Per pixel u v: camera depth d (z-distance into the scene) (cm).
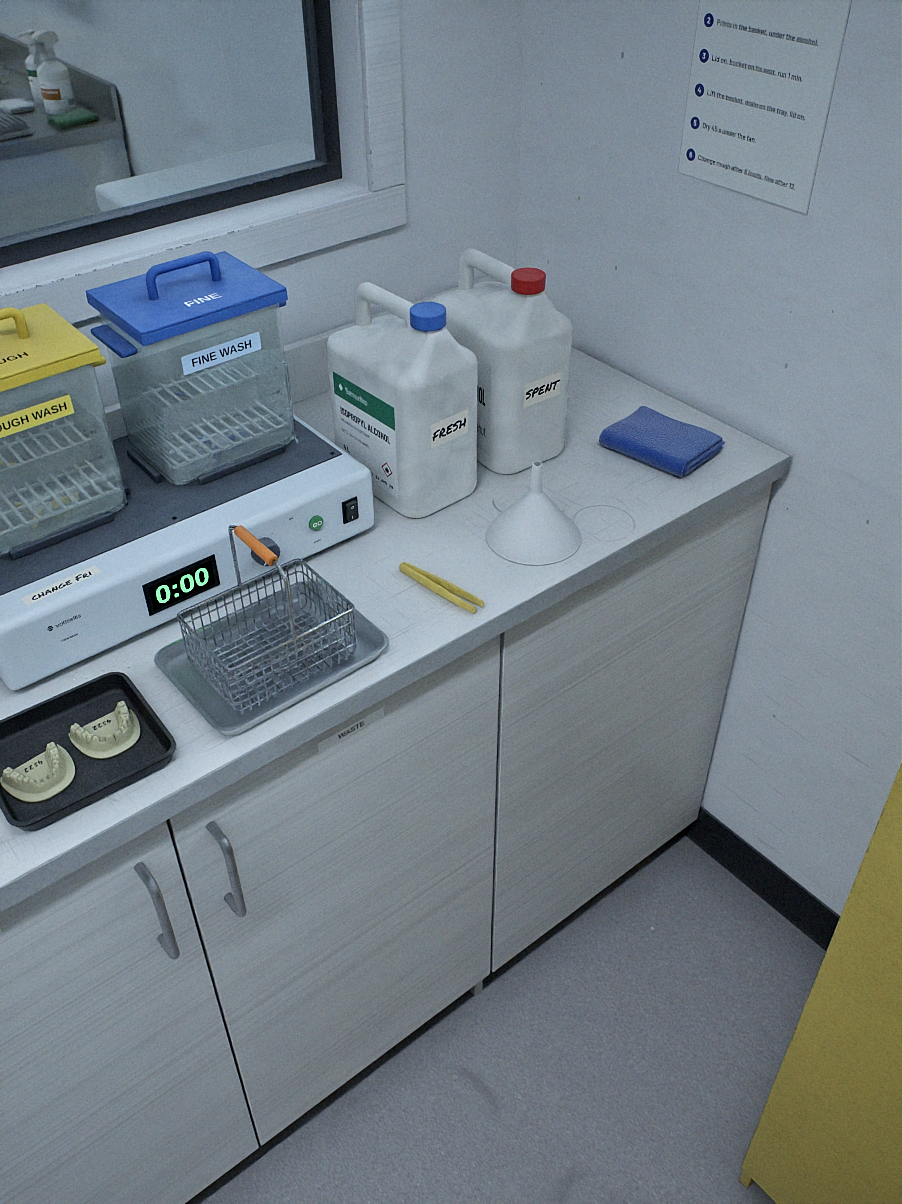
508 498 141.3
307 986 141.7
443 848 146.1
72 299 132.8
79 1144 126.6
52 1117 120.5
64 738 108.6
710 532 148.8
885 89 118.3
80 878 103.7
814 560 154.6
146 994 120.0
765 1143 145.0
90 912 107.1
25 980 106.1
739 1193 158.4
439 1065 174.1
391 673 120.0
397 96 147.5
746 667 175.6
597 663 147.3
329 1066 157.5
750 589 167.4
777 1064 173.5
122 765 105.7
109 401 144.5
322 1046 152.9
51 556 115.9
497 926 169.9
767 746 179.6
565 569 129.4
